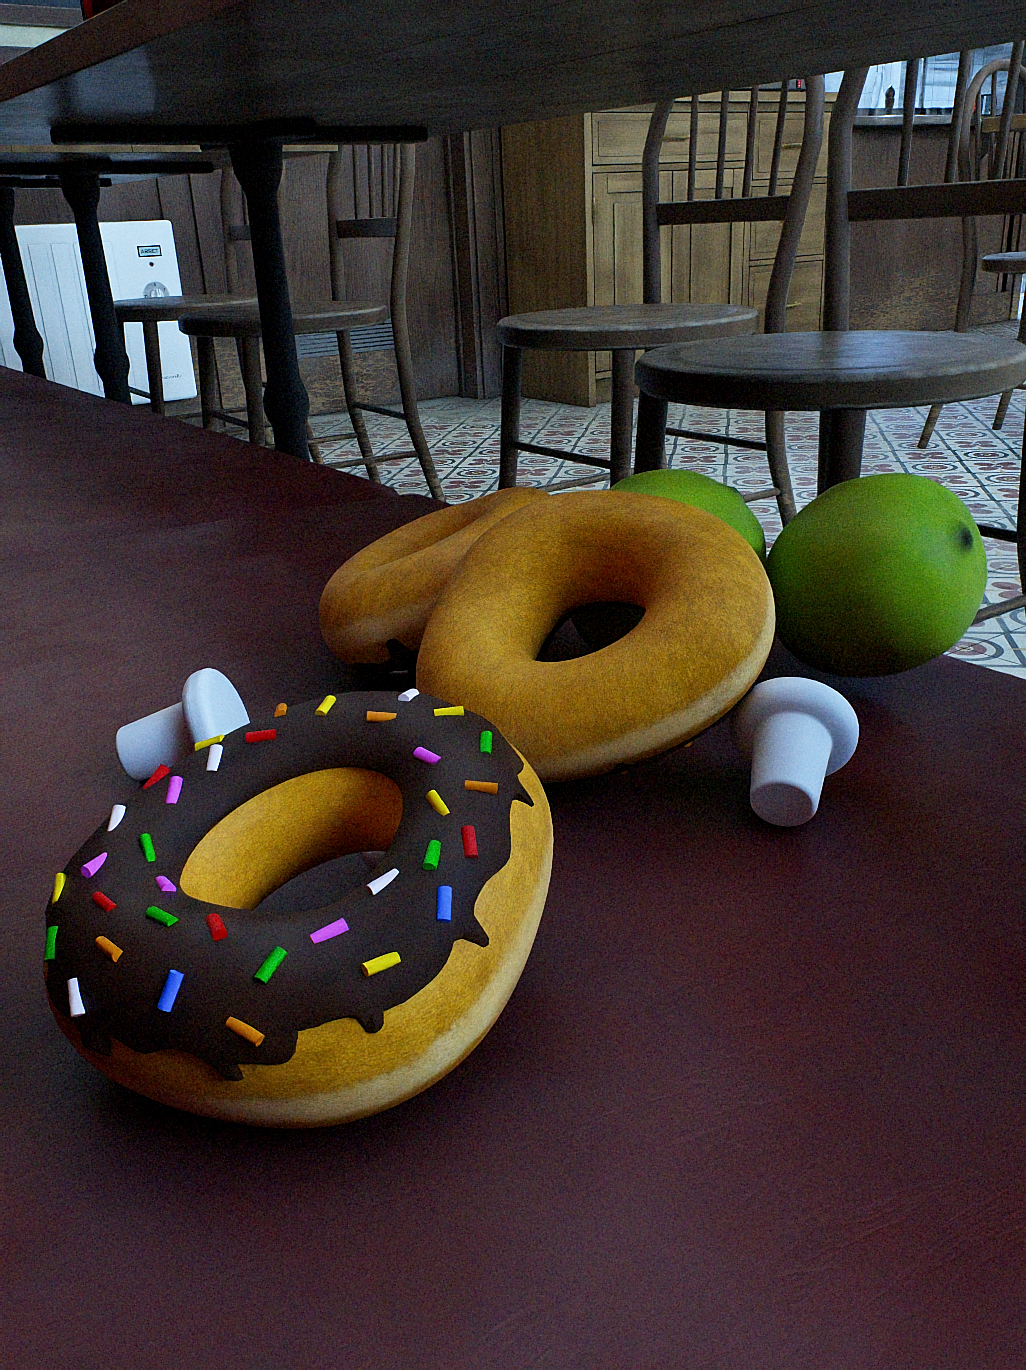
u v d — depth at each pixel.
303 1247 0.187
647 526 0.327
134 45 0.782
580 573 0.341
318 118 1.351
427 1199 0.194
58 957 0.209
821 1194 0.189
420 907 0.200
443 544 0.379
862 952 0.250
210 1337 0.174
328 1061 0.191
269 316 1.506
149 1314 0.178
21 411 1.114
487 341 4.191
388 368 4.133
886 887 0.275
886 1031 0.225
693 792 0.328
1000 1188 0.188
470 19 0.728
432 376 4.242
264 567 0.547
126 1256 0.188
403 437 3.578
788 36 0.881
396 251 2.235
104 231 3.296
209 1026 0.189
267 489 0.741
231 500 0.724
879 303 5.321
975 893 0.270
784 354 1.244
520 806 0.226
